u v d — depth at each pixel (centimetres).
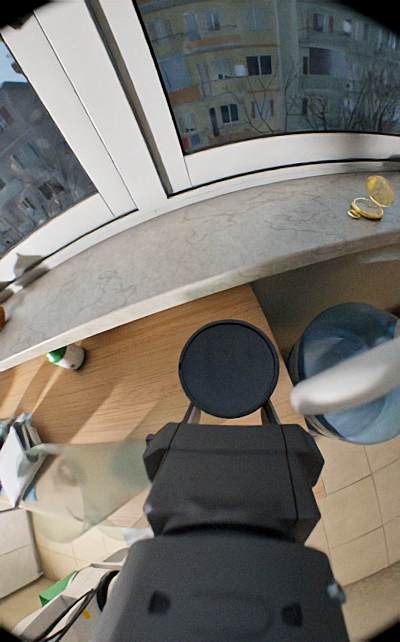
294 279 40.9
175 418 29.2
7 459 26.3
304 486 6.8
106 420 31.6
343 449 75.3
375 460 67.1
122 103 13.5
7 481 26.1
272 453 9.2
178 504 6.7
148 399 31.6
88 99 11.9
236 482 7.7
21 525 75.4
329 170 24.3
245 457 9.3
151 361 34.6
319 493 19.4
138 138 17.7
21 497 26.3
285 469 8.0
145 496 24.5
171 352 34.4
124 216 28.9
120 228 28.9
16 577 45.5
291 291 45.3
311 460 8.9
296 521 5.4
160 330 36.9
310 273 39.9
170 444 10.4
